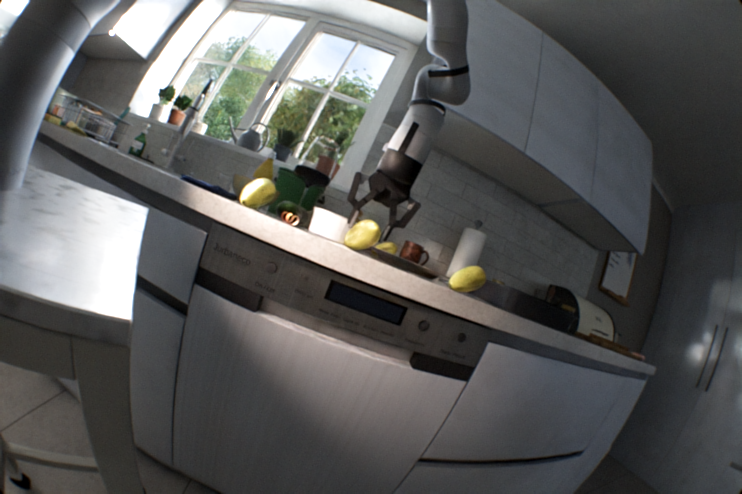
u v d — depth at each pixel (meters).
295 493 0.454
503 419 0.506
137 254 0.151
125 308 0.089
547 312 0.562
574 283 1.186
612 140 0.812
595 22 0.648
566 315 0.576
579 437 0.562
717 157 0.595
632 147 0.837
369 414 0.464
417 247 0.930
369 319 0.456
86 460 0.200
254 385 0.436
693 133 0.677
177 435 0.416
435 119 0.411
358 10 1.097
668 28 0.337
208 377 0.425
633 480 0.706
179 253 0.412
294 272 0.439
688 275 1.076
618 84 0.898
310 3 1.102
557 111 0.766
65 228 0.104
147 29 0.719
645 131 1.031
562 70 0.769
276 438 0.445
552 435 0.538
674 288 1.200
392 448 0.474
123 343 0.082
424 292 0.446
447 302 0.452
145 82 0.899
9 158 0.057
